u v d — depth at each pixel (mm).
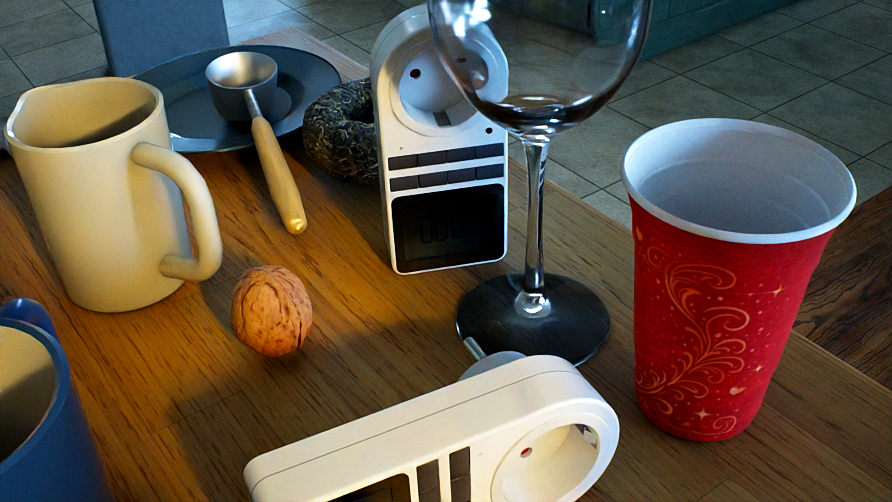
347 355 413
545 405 303
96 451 289
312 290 452
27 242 496
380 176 444
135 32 2547
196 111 603
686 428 358
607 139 2395
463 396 308
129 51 2569
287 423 381
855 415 370
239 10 3241
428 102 424
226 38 2664
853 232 2022
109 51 2551
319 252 478
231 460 366
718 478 348
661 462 356
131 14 2515
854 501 336
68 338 430
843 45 2816
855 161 2262
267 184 496
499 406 304
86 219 407
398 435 295
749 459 355
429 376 400
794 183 341
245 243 487
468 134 419
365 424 300
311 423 381
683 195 360
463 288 449
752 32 2914
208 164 555
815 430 365
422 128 411
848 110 2476
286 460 289
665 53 2807
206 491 353
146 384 403
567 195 511
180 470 362
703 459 356
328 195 521
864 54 2759
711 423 353
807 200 336
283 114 593
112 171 398
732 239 288
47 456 253
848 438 361
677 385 345
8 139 397
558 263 462
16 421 316
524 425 301
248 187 532
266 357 414
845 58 2740
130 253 424
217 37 2646
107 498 293
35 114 438
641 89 2617
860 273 1904
